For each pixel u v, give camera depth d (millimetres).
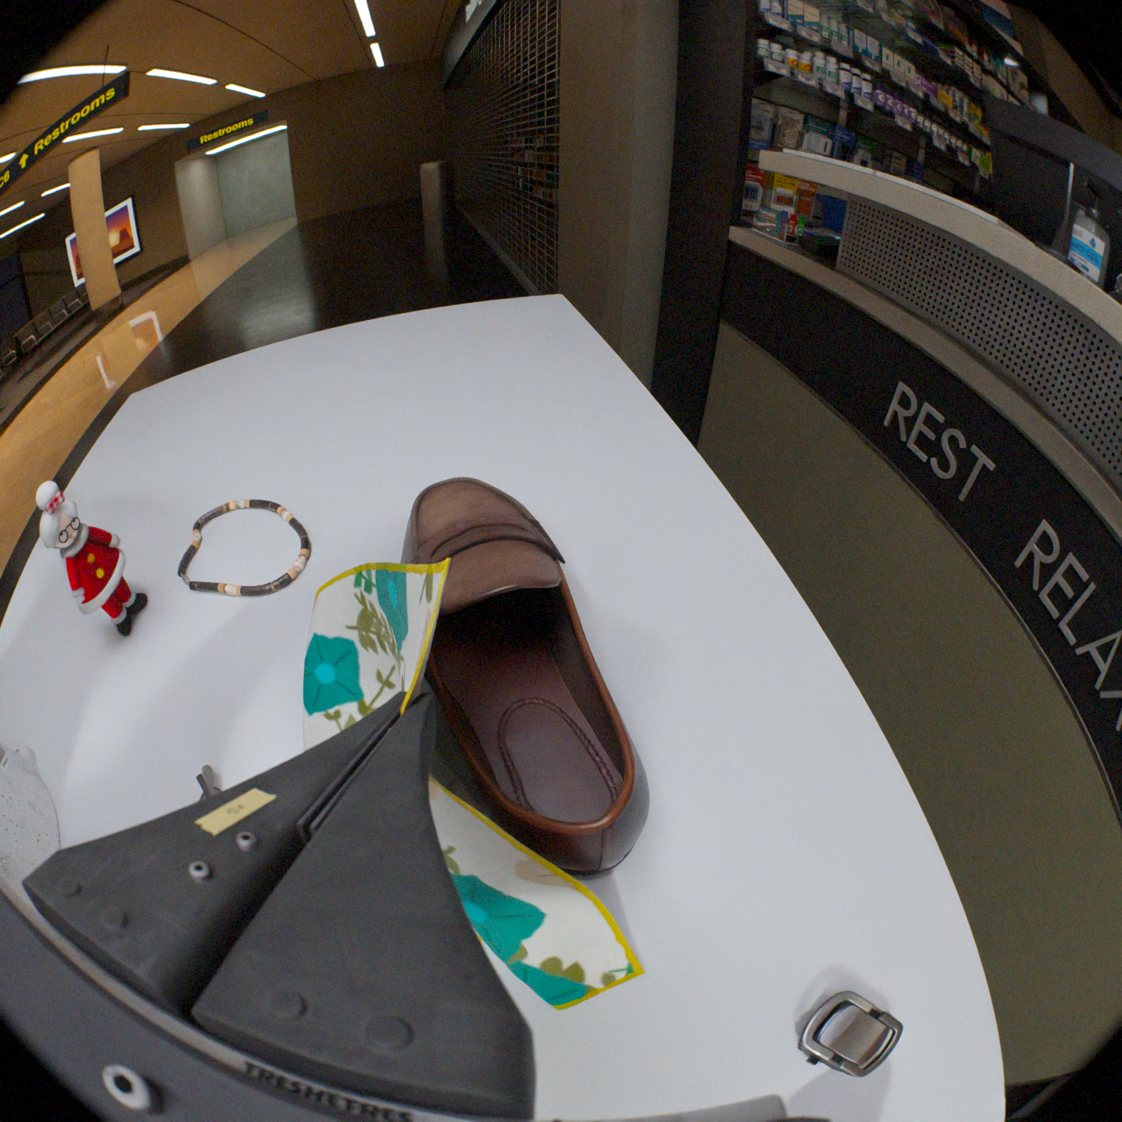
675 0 669
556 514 417
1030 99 536
